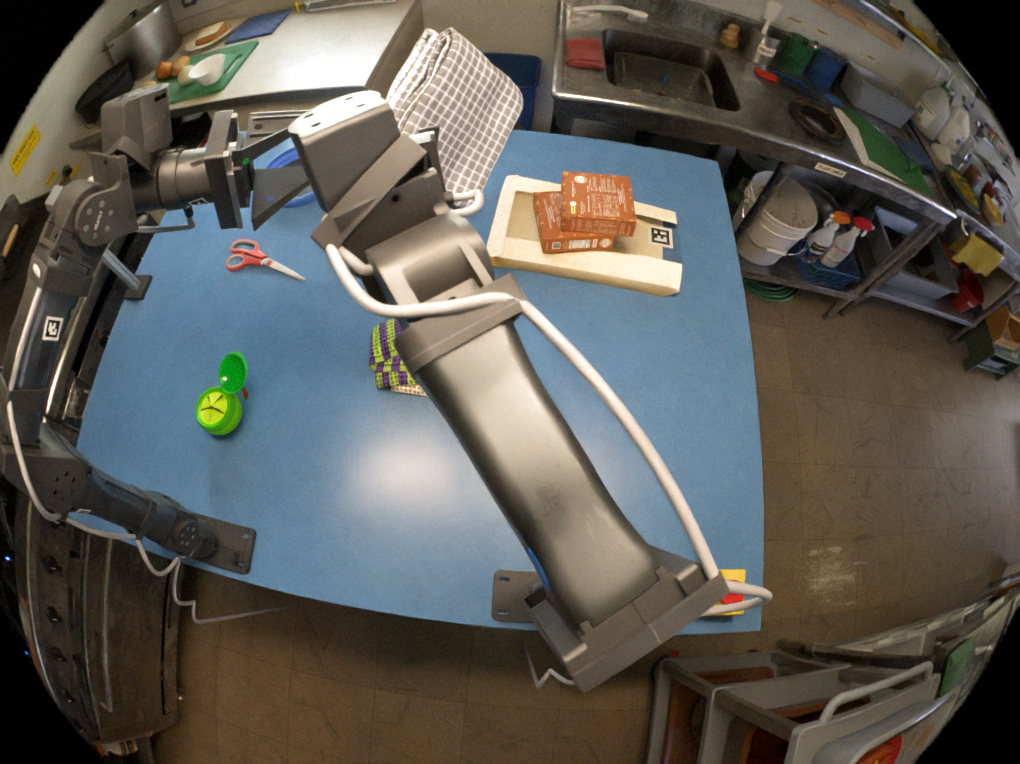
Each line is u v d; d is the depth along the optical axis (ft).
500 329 0.779
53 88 2.468
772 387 5.685
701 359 2.579
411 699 4.247
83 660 2.256
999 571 4.535
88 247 0.919
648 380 2.520
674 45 4.022
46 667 1.539
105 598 2.628
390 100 1.378
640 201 2.997
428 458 2.327
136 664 2.992
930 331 6.210
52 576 2.144
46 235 0.820
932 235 4.043
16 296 2.535
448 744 4.070
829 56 3.750
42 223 2.839
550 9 4.311
